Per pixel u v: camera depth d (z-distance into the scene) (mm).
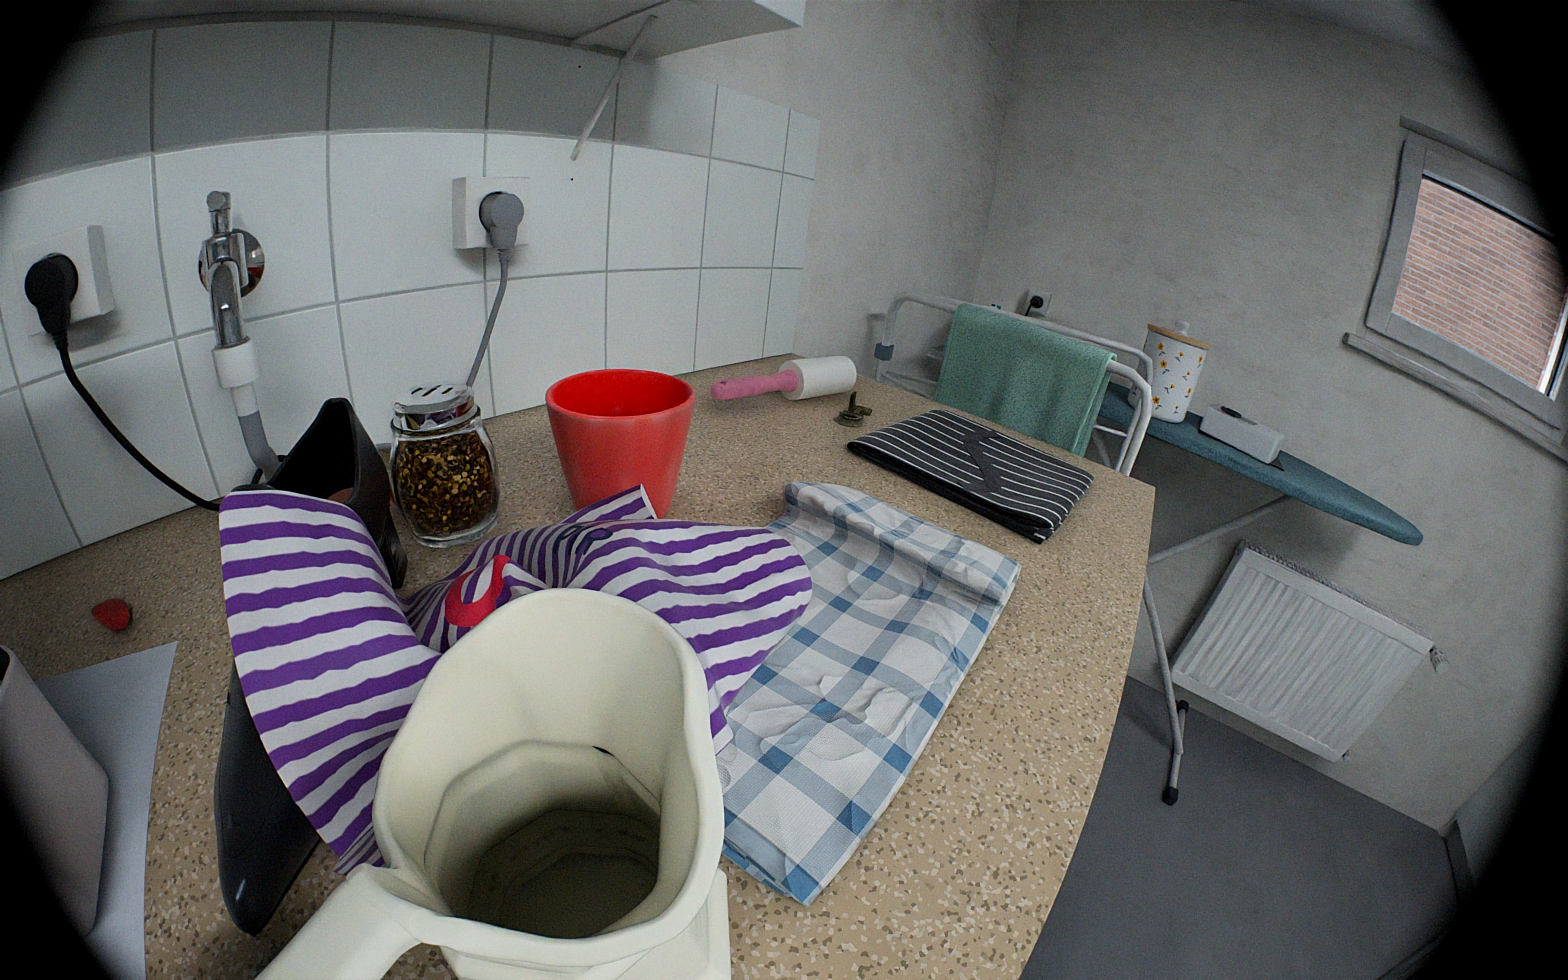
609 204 534
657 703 103
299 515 173
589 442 326
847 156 815
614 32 389
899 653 275
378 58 291
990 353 781
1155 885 816
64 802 69
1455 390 600
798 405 661
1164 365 918
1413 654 726
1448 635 684
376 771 169
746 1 322
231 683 143
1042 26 1062
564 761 125
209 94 201
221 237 224
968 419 649
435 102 348
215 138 222
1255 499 1085
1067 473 536
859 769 214
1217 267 1008
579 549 235
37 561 182
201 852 111
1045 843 184
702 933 112
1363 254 721
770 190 708
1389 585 822
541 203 474
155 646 184
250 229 276
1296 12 594
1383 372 759
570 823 161
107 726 130
